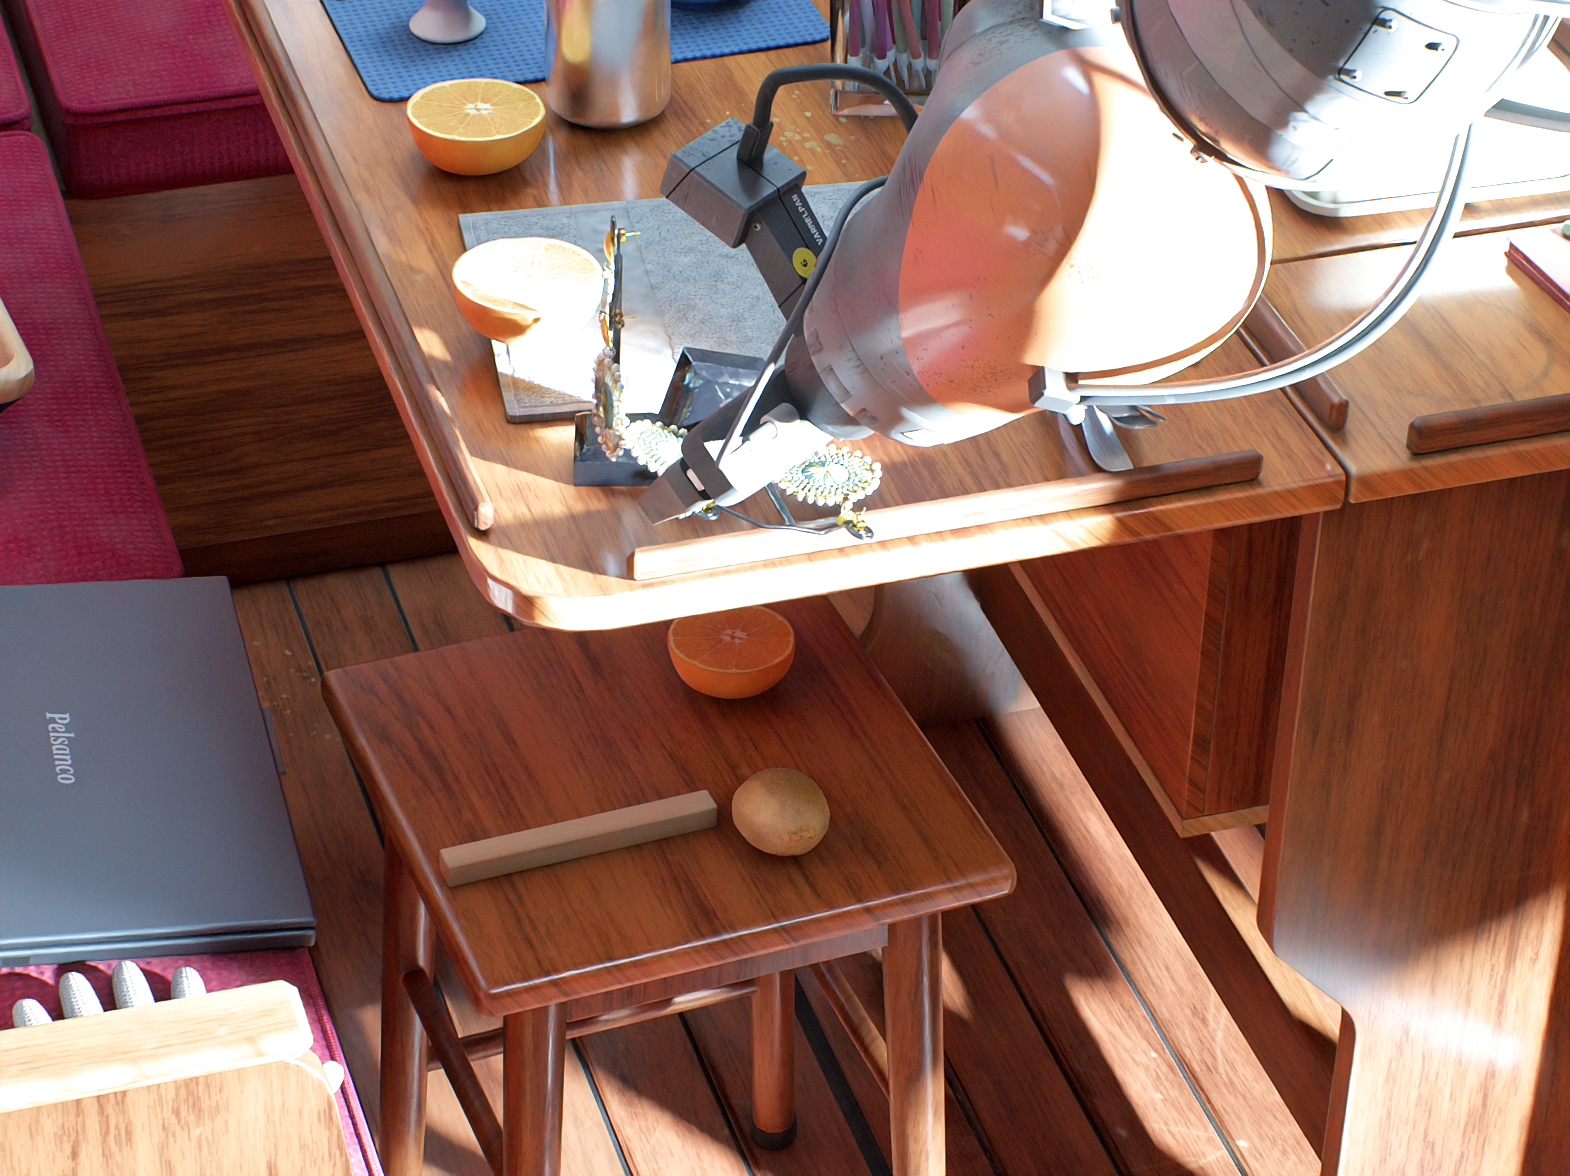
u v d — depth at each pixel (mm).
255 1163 1652
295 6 2158
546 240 1872
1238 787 2119
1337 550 1860
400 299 1898
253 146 2747
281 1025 1611
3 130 2685
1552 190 1994
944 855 2059
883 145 2035
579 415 1785
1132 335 1435
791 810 2024
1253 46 1286
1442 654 1918
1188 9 1301
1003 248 1426
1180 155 1418
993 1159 2479
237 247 2806
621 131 2043
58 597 2164
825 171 2011
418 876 2043
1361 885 1991
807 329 1549
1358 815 1963
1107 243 1406
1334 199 1973
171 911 1941
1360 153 1314
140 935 1926
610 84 2017
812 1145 2485
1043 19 1466
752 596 1718
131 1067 1591
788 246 1581
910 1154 2176
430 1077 2530
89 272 2781
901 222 1478
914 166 1472
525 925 2004
